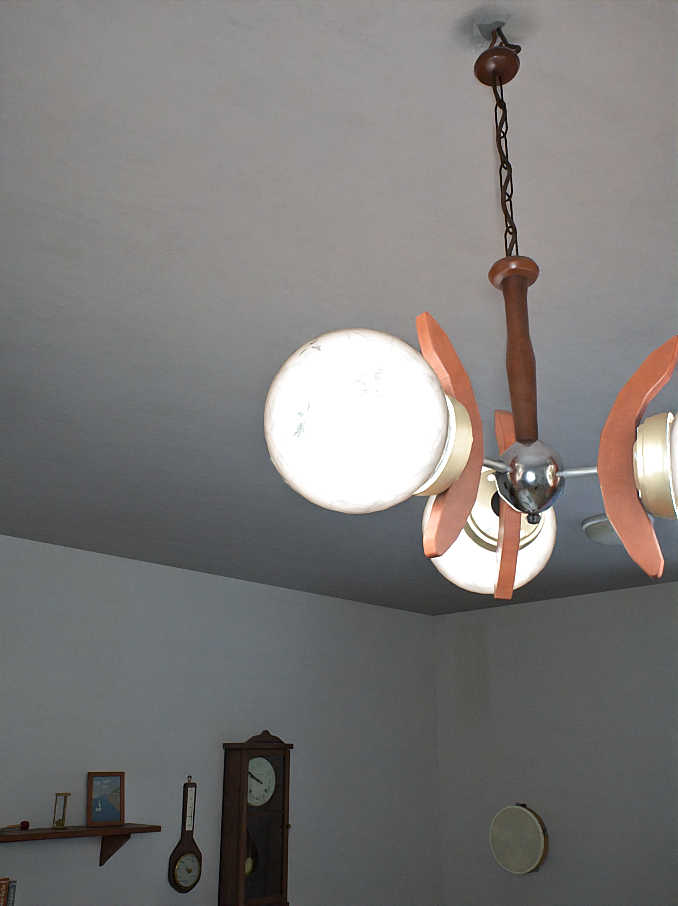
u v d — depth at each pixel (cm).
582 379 198.1
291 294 162.0
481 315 169.6
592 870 414.0
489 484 94.1
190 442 237.2
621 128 119.5
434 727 496.1
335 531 329.1
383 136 121.0
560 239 144.9
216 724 385.8
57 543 347.3
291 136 121.0
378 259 150.7
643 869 397.6
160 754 361.4
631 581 420.8
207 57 107.4
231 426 225.9
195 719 378.3
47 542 345.7
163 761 361.7
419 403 67.4
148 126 119.1
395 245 146.6
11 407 213.7
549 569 394.4
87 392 205.1
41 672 332.1
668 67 109.0
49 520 314.1
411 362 68.7
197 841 364.4
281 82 111.4
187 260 151.0
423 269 153.8
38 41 105.1
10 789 312.9
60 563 349.0
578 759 433.0
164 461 252.3
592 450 243.4
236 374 195.5
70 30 103.5
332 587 435.2
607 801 417.3
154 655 370.9
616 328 174.7
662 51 106.5
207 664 390.1
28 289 160.3
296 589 440.3
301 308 167.0
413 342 180.6
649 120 118.0
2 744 314.7
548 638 461.9
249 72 109.8
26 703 324.9
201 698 383.3
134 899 337.5
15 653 326.4
